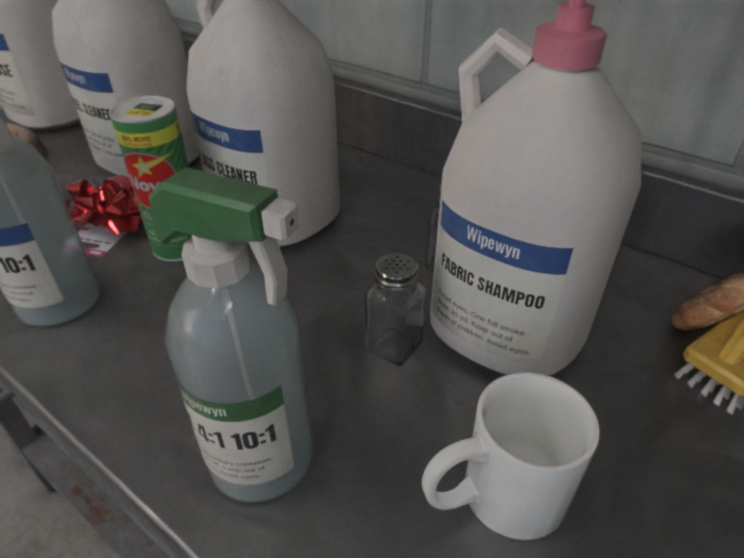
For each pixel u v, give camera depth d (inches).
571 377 21.04
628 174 16.50
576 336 19.85
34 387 20.74
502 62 27.86
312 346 22.31
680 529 16.55
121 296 24.67
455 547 16.16
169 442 18.90
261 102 22.35
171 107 23.32
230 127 23.15
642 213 26.18
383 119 32.94
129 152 23.08
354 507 17.10
